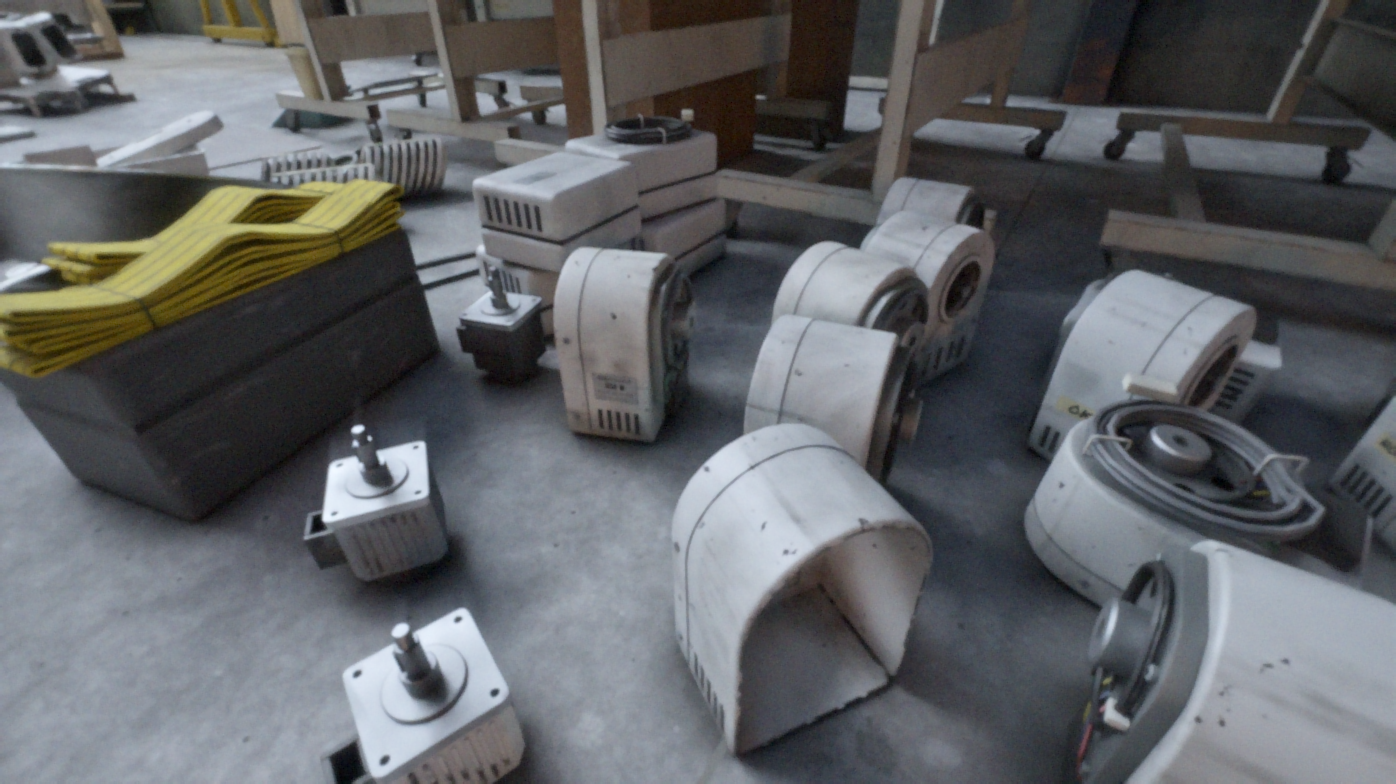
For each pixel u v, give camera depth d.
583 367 0.679
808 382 0.501
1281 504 0.446
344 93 2.005
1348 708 0.270
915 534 0.395
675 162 1.016
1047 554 0.551
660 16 1.346
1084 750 0.374
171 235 0.624
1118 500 0.481
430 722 0.358
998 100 1.728
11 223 0.774
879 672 0.484
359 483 0.523
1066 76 2.542
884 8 2.767
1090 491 0.497
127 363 0.542
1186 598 0.320
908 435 0.524
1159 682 0.307
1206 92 2.342
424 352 0.877
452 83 1.607
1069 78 2.422
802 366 0.507
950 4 2.631
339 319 0.740
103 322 0.538
